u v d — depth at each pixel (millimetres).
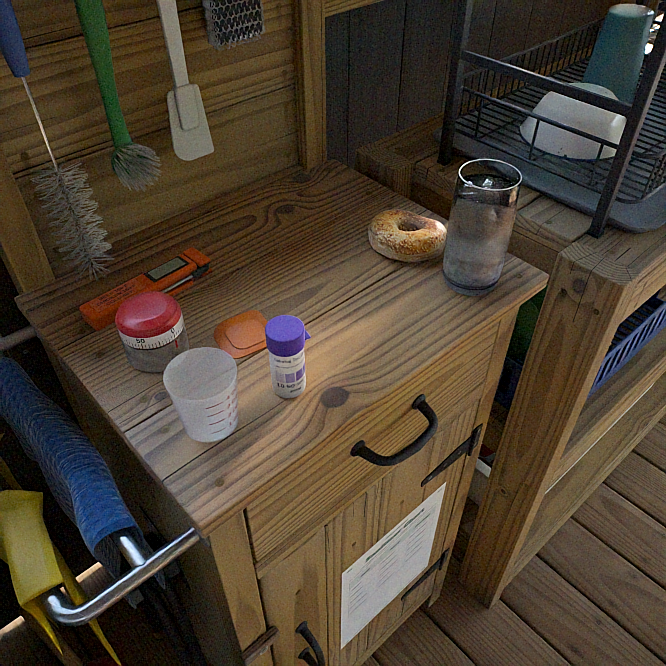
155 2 647
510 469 1027
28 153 640
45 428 628
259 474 521
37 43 593
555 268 762
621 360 1109
